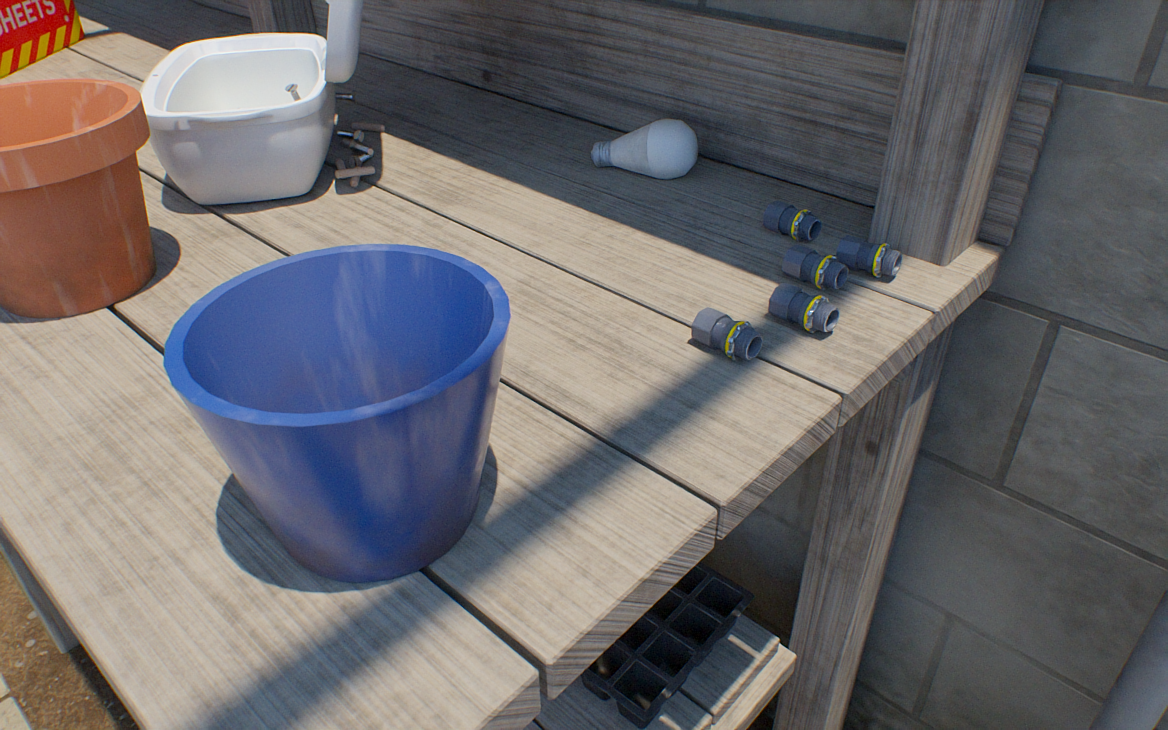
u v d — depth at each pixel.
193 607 0.420
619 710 0.947
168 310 0.654
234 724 0.368
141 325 0.637
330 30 0.721
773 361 0.594
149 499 0.483
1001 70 0.619
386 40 1.208
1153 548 0.774
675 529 0.461
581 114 1.007
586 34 0.949
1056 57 0.660
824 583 0.959
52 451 0.518
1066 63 0.658
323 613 0.416
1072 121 0.672
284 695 0.379
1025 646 0.918
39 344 0.617
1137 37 0.620
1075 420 0.773
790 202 0.809
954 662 0.997
